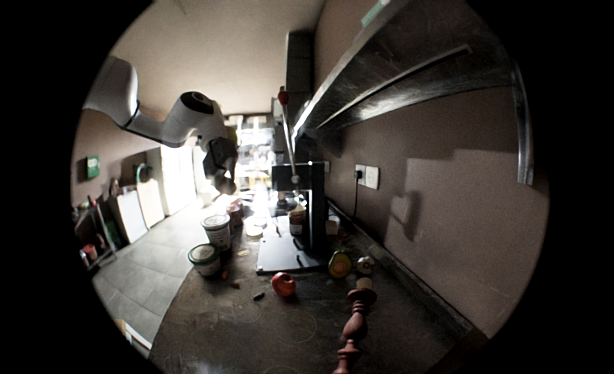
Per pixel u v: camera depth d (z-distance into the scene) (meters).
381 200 0.497
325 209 0.740
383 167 0.478
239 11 0.620
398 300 0.259
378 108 0.451
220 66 1.564
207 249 0.373
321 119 0.675
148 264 0.896
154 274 0.813
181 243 1.592
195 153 4.238
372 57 0.176
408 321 0.185
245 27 0.897
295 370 0.109
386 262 0.397
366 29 0.109
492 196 0.121
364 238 0.545
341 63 0.198
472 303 0.096
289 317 0.247
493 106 0.088
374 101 0.391
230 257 0.455
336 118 0.647
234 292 0.300
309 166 0.440
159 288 0.682
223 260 0.430
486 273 0.097
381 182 0.494
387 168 0.456
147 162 2.026
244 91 2.728
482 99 0.108
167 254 1.244
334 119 0.668
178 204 2.784
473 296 0.103
